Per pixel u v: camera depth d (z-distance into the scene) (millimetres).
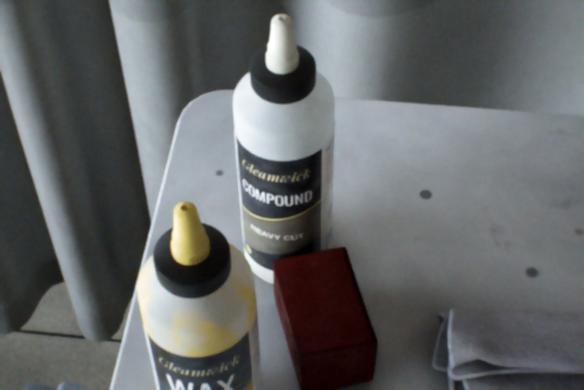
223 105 868
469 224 786
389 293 749
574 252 768
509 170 818
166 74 1078
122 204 1411
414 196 804
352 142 840
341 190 809
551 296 744
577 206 794
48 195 1259
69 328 1608
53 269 1554
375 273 760
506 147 833
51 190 1250
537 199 799
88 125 1268
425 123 851
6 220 1398
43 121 1163
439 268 761
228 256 544
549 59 1115
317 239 722
